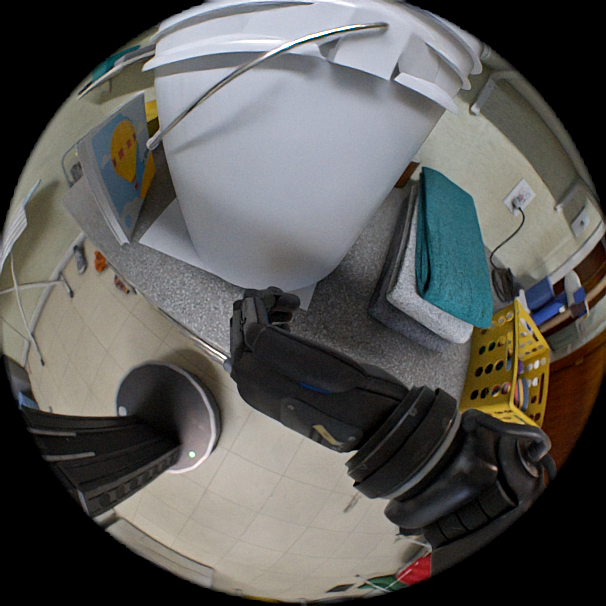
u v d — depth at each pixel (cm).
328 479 89.4
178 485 69.3
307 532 69.2
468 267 24.1
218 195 14.6
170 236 30.0
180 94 7.2
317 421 8.7
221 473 80.3
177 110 8.4
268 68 5.9
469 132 30.9
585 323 124.9
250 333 9.9
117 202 21.9
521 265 47.6
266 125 9.2
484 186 39.8
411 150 13.0
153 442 51.8
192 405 73.8
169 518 53.3
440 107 8.8
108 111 54.4
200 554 40.6
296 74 6.3
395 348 30.2
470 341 34.1
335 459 95.6
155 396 70.7
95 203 29.4
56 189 56.1
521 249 44.1
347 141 10.5
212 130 9.5
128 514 39.5
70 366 74.2
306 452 95.2
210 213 16.9
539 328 184.6
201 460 64.2
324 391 8.8
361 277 34.1
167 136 11.2
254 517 70.2
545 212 29.3
